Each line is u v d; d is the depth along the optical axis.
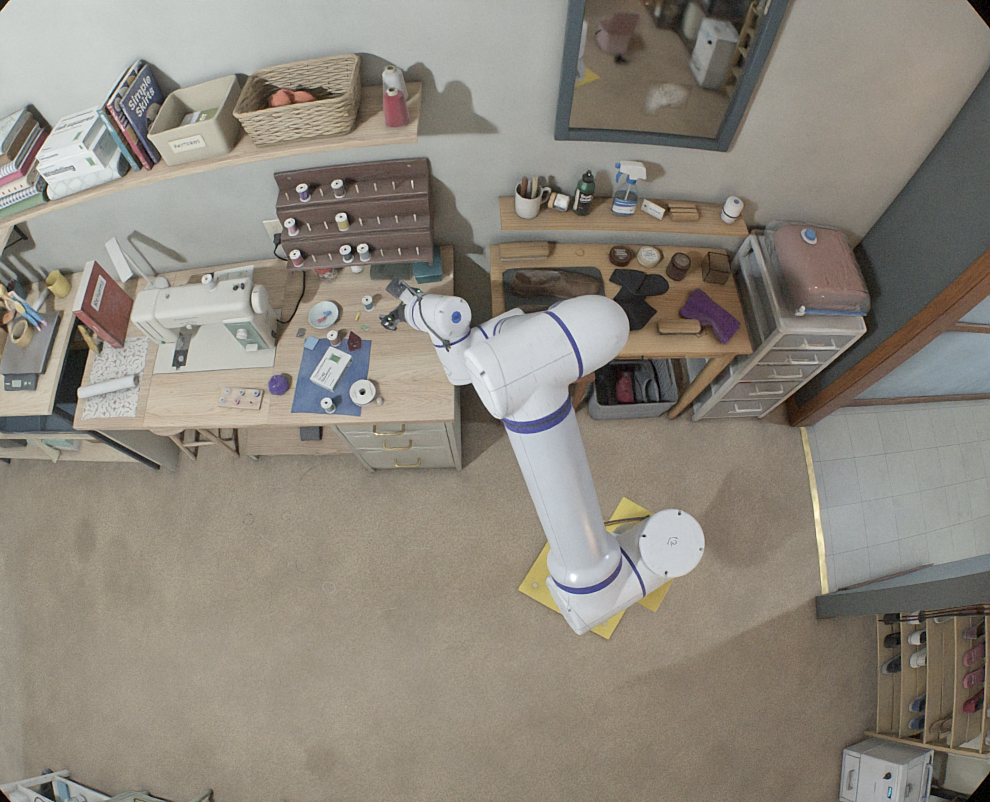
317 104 0.958
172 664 1.937
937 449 2.276
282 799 1.735
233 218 1.555
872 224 1.583
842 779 1.666
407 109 1.047
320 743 1.847
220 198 1.458
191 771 1.748
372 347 1.649
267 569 2.116
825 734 1.792
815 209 1.551
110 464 2.269
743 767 1.772
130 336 1.679
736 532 2.165
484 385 0.808
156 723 1.822
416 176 1.450
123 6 0.759
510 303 1.685
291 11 0.902
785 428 2.334
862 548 2.110
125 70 0.910
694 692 1.920
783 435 2.321
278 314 1.696
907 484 2.214
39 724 1.728
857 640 1.949
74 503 2.189
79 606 1.999
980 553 2.045
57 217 1.364
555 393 0.837
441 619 2.055
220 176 1.369
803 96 1.109
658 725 1.874
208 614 2.032
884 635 1.848
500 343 0.812
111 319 1.580
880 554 2.093
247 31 0.928
